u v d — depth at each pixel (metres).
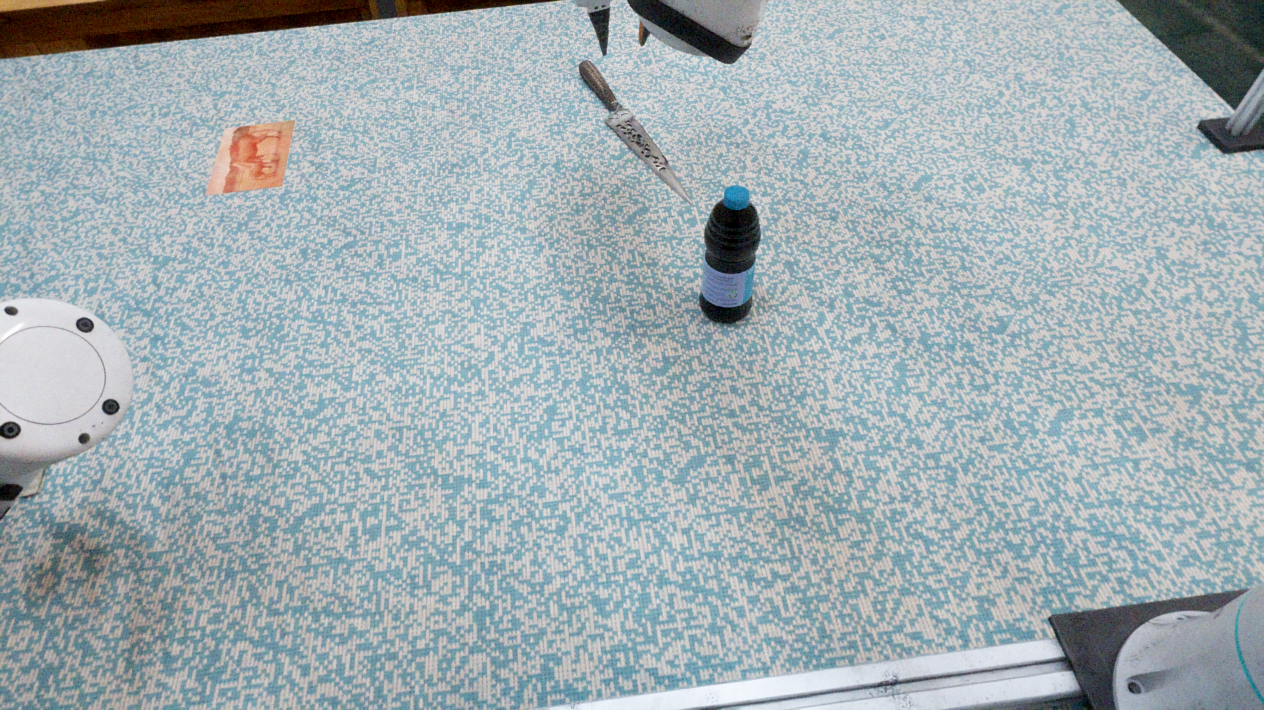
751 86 1.144
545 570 0.691
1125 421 0.758
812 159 1.031
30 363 0.446
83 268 0.967
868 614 0.653
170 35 1.501
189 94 1.203
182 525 0.736
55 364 0.456
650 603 0.668
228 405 0.823
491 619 0.666
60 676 0.653
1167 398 0.772
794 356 0.827
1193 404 0.766
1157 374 0.790
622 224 0.970
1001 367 0.805
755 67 1.174
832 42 1.207
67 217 1.031
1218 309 0.839
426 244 0.964
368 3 1.421
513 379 0.826
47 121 1.175
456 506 0.735
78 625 0.680
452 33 1.280
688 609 0.663
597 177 1.030
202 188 1.055
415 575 0.694
